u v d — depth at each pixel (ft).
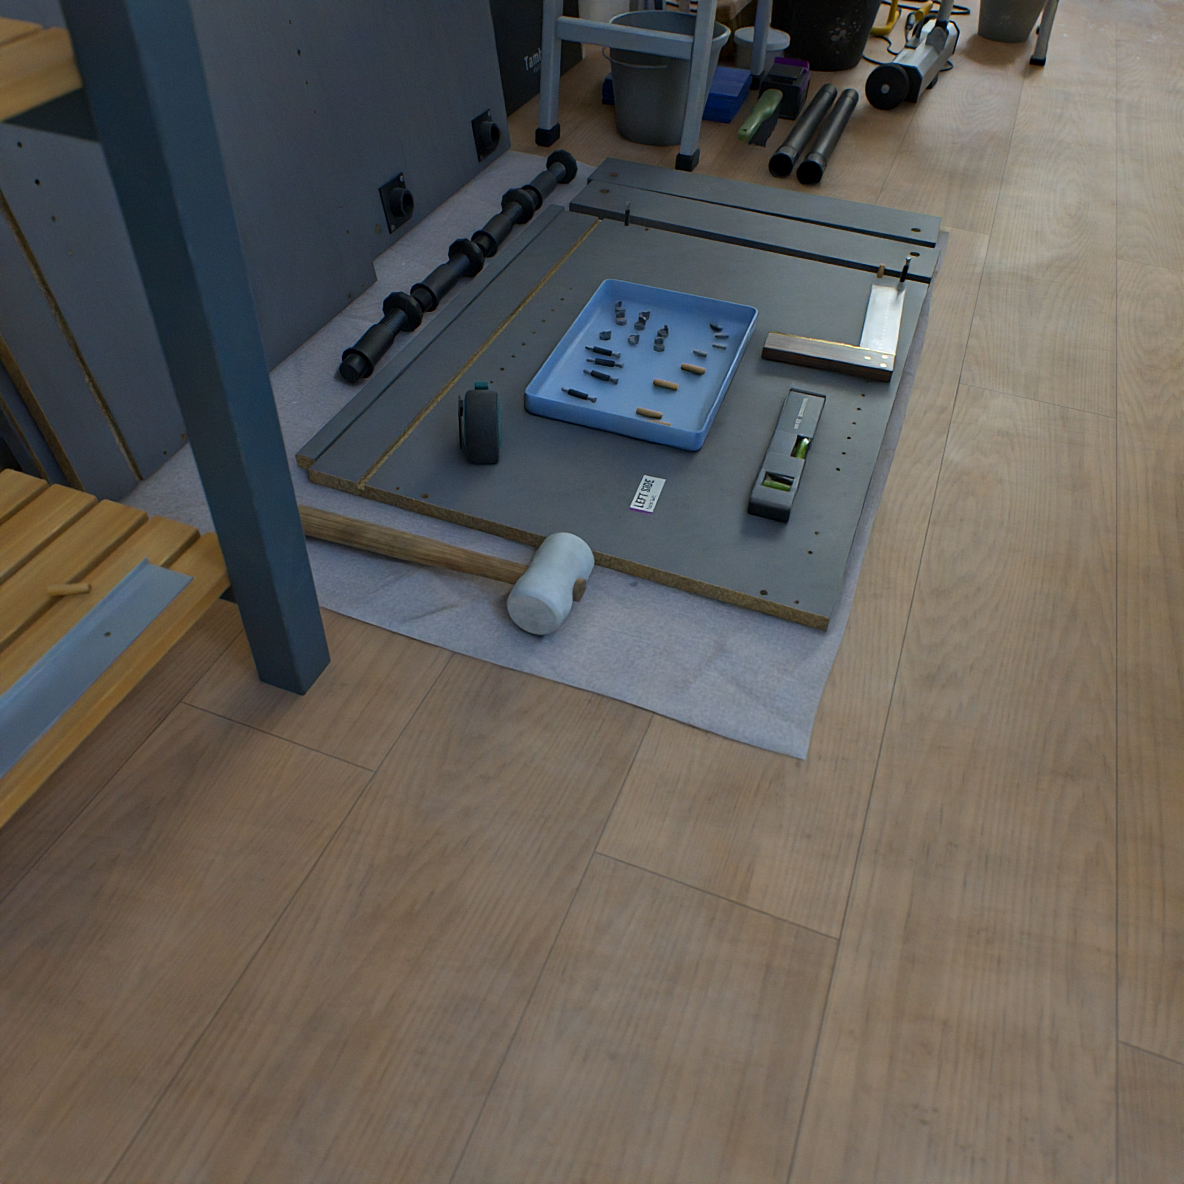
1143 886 2.484
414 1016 2.184
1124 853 2.550
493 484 3.423
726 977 2.275
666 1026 2.190
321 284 4.165
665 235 4.872
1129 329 4.518
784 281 4.575
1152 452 3.831
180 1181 1.939
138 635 2.377
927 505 3.543
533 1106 2.062
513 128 6.001
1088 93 6.891
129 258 3.237
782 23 6.902
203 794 2.569
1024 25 7.579
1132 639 3.103
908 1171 2.001
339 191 4.177
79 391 3.140
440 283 4.338
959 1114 2.083
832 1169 1.999
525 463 3.515
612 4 7.530
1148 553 3.401
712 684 2.896
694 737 2.763
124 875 2.398
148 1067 2.087
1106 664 3.022
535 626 2.964
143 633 2.388
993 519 3.501
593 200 5.134
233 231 1.976
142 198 1.839
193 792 2.573
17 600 2.450
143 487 3.437
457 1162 1.982
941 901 2.433
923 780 2.689
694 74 5.290
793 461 3.488
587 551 3.064
